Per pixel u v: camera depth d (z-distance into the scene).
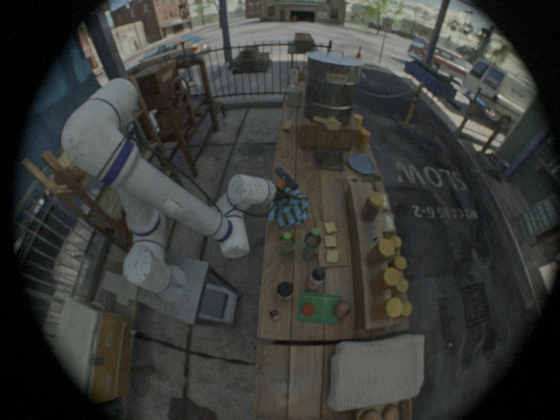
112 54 1.269
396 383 0.490
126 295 1.107
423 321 1.381
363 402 0.448
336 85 0.947
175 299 0.779
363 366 0.553
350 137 1.240
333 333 0.715
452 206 2.142
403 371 0.515
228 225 0.633
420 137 3.029
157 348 1.227
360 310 0.724
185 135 1.945
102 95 0.257
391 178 2.382
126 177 0.319
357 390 0.492
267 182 0.764
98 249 1.595
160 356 1.188
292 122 1.490
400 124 3.222
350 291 0.821
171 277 0.748
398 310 0.546
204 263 0.909
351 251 0.937
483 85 3.519
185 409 0.929
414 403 0.924
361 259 0.796
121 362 0.761
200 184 2.295
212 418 0.916
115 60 1.351
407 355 0.551
